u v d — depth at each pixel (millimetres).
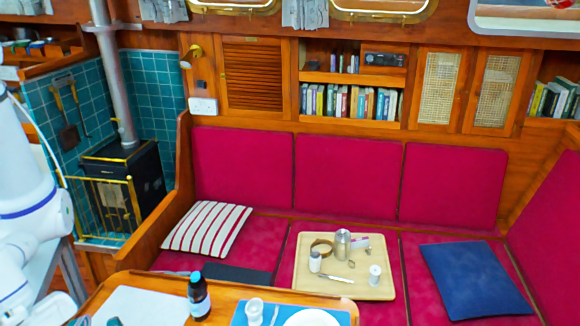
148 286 1041
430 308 1288
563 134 1544
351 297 1243
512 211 1728
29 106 1264
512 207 1726
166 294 1018
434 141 1632
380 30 1338
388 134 1646
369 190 1669
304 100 1658
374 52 1487
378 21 1319
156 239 1486
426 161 1598
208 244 1452
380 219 1725
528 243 1458
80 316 947
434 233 1682
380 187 1662
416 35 1329
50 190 995
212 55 1591
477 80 1493
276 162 1690
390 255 1524
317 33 1371
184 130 1667
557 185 1401
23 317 707
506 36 1292
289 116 1670
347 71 1714
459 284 1279
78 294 1332
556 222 1339
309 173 1687
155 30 1683
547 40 1281
